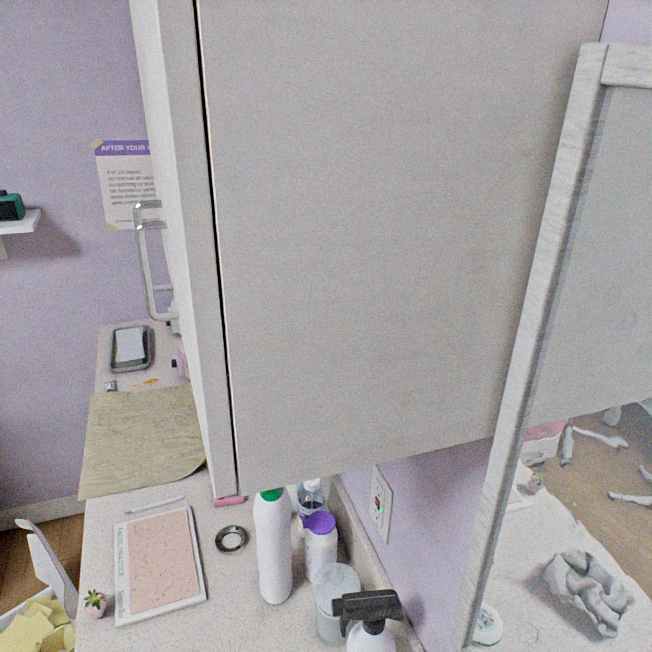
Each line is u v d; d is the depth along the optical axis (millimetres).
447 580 650
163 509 1093
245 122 284
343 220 331
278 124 291
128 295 1822
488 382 445
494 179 353
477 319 407
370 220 337
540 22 313
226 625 879
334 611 663
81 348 1855
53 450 2007
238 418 376
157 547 994
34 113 1488
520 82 327
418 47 296
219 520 1070
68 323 1798
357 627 720
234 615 895
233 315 336
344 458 431
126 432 1301
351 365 387
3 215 1468
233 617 892
